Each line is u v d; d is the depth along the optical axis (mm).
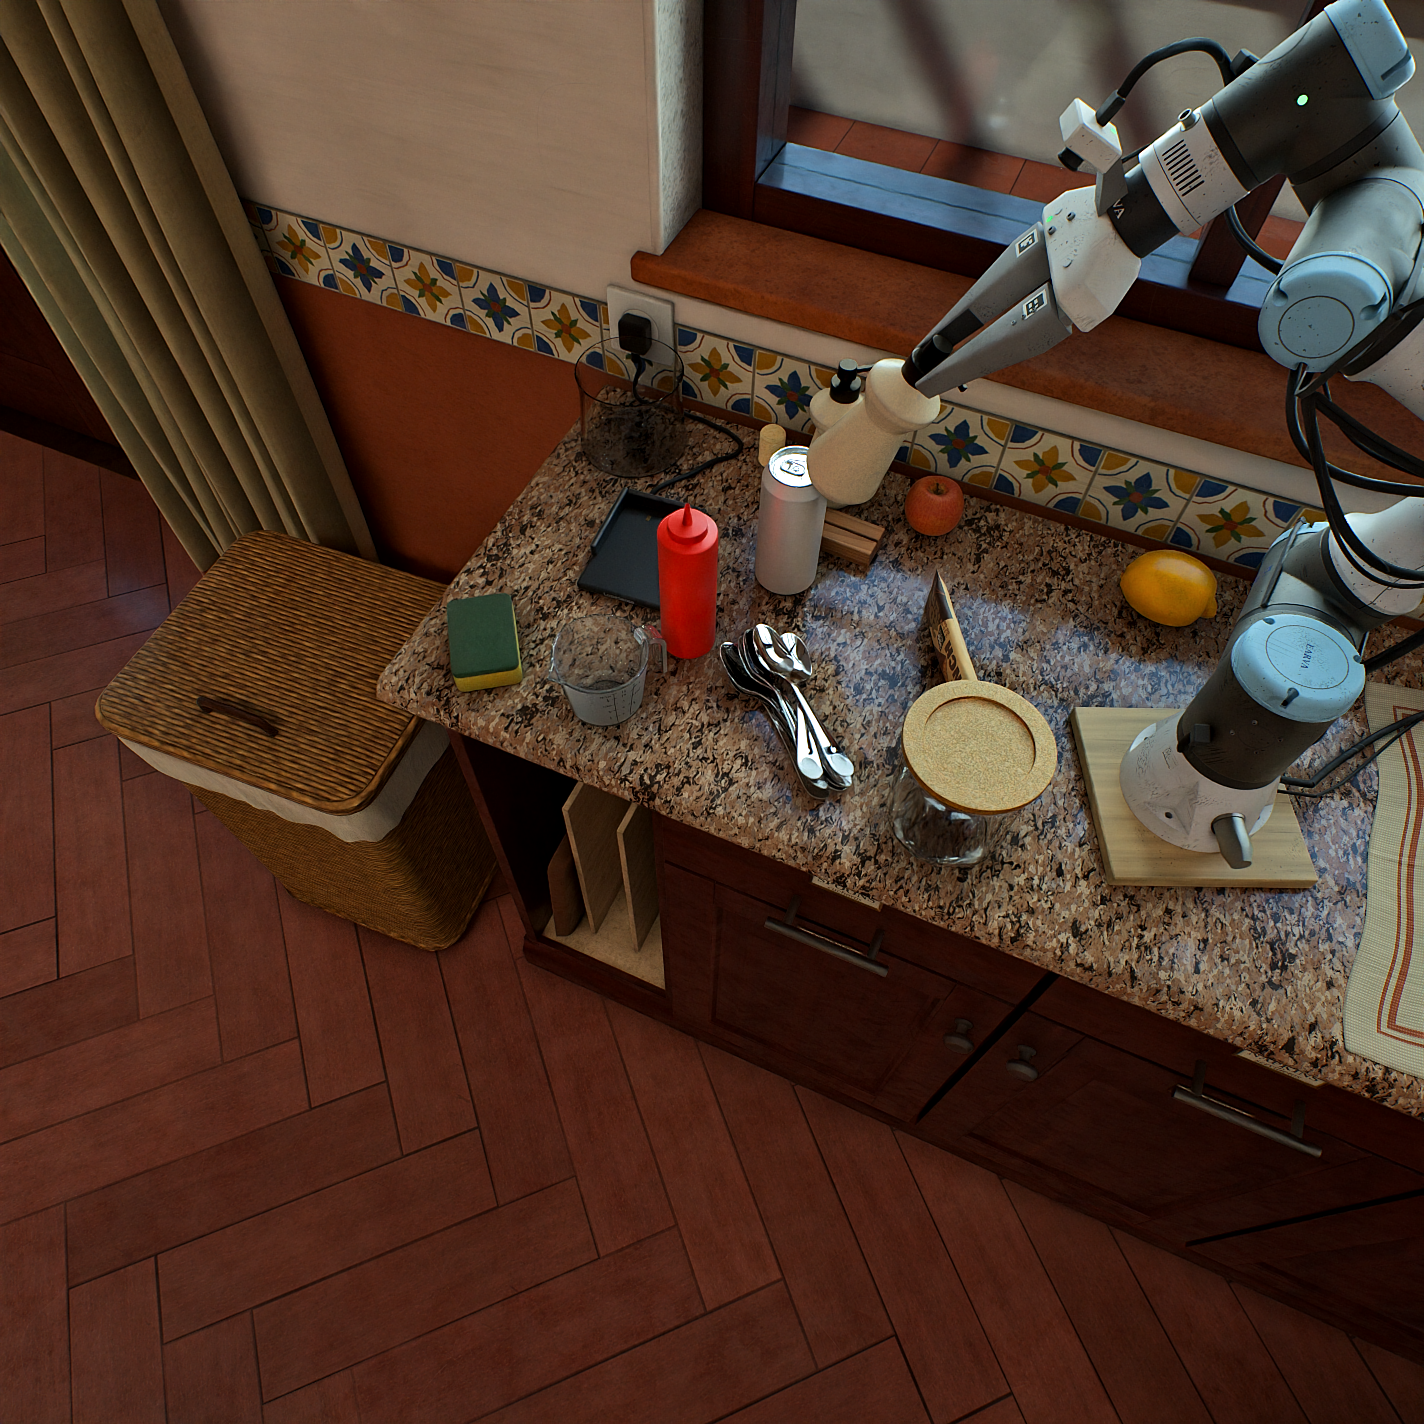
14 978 1711
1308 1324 1457
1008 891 864
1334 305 539
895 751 941
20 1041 1653
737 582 1055
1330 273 532
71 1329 1430
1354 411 953
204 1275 1470
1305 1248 1217
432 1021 1682
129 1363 1409
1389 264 541
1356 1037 797
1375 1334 1402
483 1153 1568
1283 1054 801
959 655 934
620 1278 1476
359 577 1395
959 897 860
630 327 1130
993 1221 1526
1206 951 836
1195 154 616
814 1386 1406
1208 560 1094
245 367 1348
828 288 1050
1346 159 589
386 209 1185
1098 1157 1274
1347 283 529
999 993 997
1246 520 1031
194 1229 1503
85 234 1244
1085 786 923
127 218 1233
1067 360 989
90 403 2314
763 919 1104
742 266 1070
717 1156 1571
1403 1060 788
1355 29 555
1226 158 609
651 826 1401
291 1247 1492
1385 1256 1138
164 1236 1498
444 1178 1548
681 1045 1666
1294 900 863
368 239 1229
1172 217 639
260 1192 1533
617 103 962
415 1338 1431
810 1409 1391
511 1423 1377
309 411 1454
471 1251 1493
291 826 1393
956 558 1079
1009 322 705
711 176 1100
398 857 1404
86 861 1834
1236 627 810
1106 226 657
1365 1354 1438
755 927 1147
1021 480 1109
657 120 960
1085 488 1082
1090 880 871
